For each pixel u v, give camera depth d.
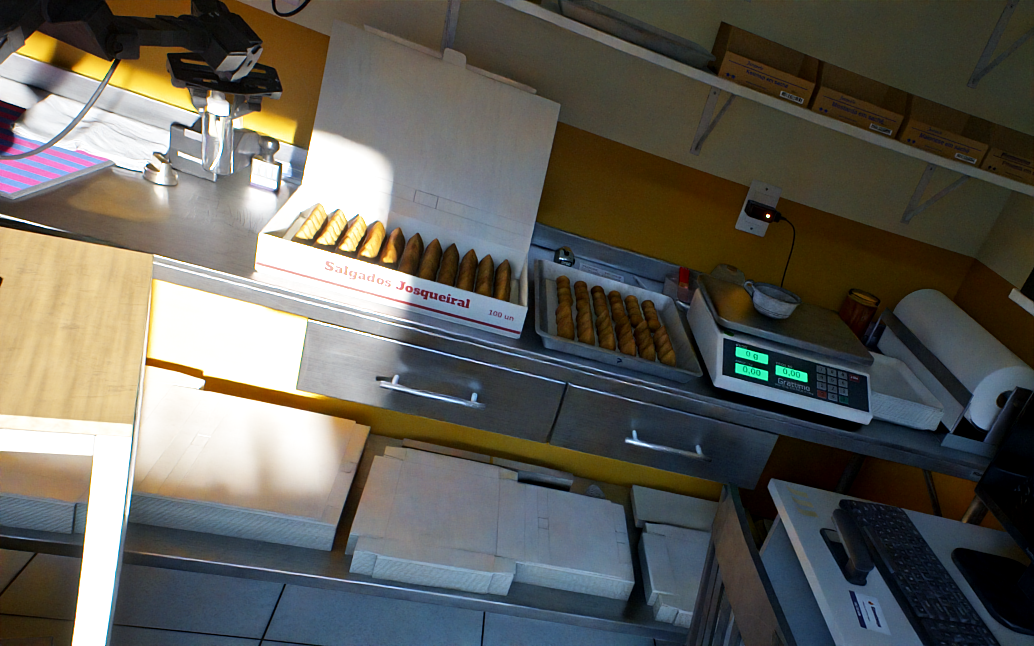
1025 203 2.118
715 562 1.362
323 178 1.664
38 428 0.937
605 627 1.887
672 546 2.126
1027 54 2.030
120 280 1.224
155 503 1.684
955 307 2.041
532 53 1.881
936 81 2.027
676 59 1.709
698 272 2.131
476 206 1.736
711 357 1.667
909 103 1.843
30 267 1.179
